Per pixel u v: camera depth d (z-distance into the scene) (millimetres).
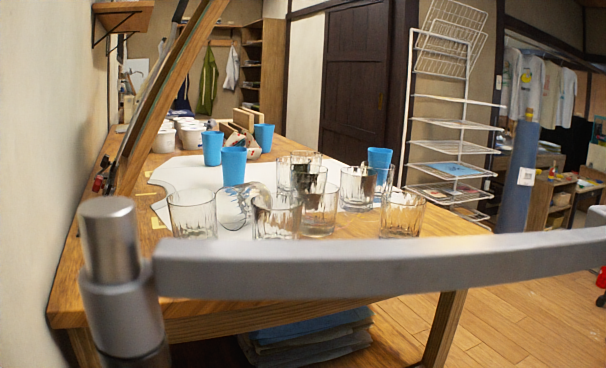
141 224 689
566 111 3509
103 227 193
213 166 1140
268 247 226
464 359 1408
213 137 1097
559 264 244
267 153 1364
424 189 2759
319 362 844
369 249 230
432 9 2355
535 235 254
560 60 6942
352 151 3007
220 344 885
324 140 3419
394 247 233
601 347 1315
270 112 4272
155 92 978
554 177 2653
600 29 3127
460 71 2606
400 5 2298
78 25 748
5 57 297
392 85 2499
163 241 224
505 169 3399
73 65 734
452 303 746
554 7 2997
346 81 2991
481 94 2764
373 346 905
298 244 233
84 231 194
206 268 210
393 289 228
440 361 805
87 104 1003
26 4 339
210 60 4558
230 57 4676
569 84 3417
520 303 1801
